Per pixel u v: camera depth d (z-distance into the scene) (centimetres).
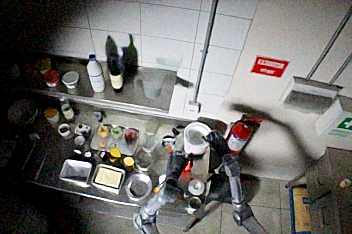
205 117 183.7
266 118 174.7
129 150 179.4
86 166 168.3
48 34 138.6
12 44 149.1
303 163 221.8
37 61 145.4
